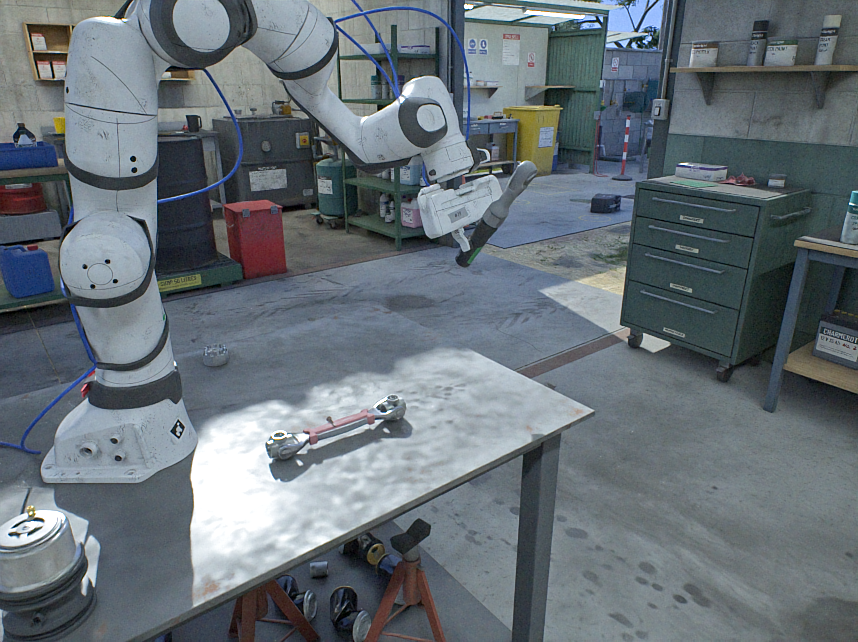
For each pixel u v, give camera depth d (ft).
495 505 7.072
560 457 7.973
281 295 13.965
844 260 7.847
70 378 10.067
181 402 3.211
